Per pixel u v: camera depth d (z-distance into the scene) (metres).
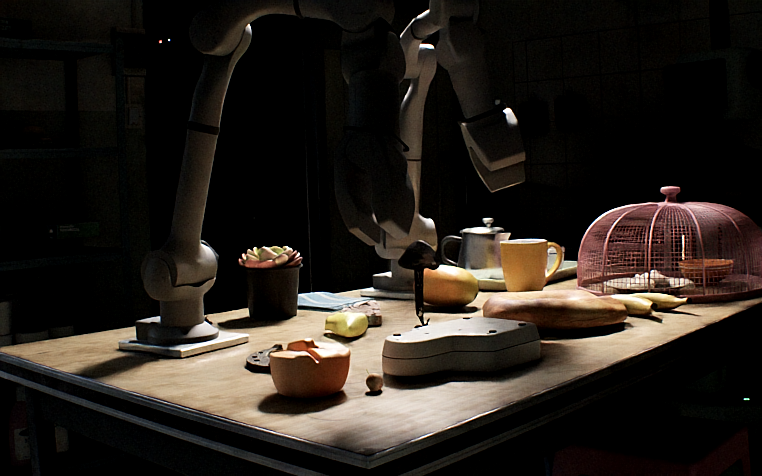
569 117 4.228
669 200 1.721
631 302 1.455
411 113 1.757
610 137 4.102
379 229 1.148
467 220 4.664
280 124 5.456
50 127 3.006
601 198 3.707
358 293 1.876
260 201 5.354
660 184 3.940
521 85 4.424
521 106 4.408
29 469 2.625
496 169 1.427
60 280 3.028
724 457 1.524
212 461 1.029
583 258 1.836
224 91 1.310
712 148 2.766
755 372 3.124
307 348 1.050
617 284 1.741
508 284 1.707
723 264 1.719
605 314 1.338
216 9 1.263
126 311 2.823
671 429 1.630
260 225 5.053
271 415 0.944
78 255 2.707
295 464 0.860
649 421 1.693
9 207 2.896
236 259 5.573
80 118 3.090
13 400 2.889
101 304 3.142
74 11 3.070
